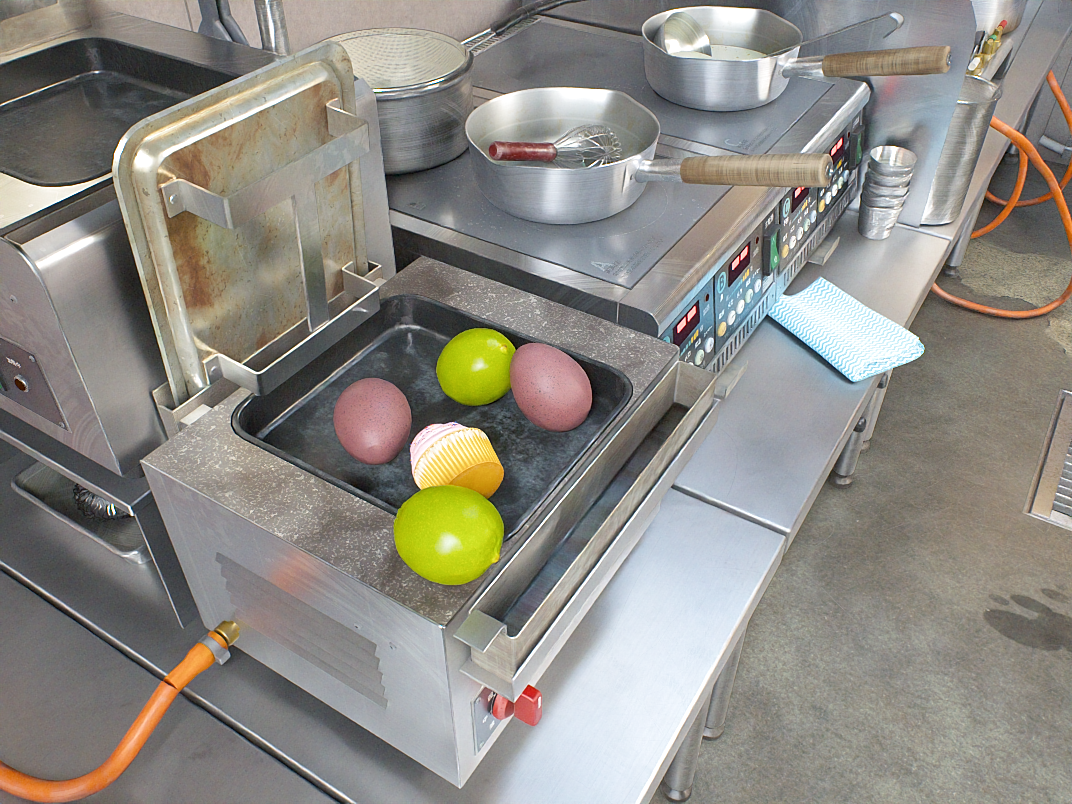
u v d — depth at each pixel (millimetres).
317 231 695
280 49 847
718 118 1201
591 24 1483
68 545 908
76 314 623
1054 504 1619
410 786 721
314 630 659
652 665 804
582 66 1340
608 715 768
